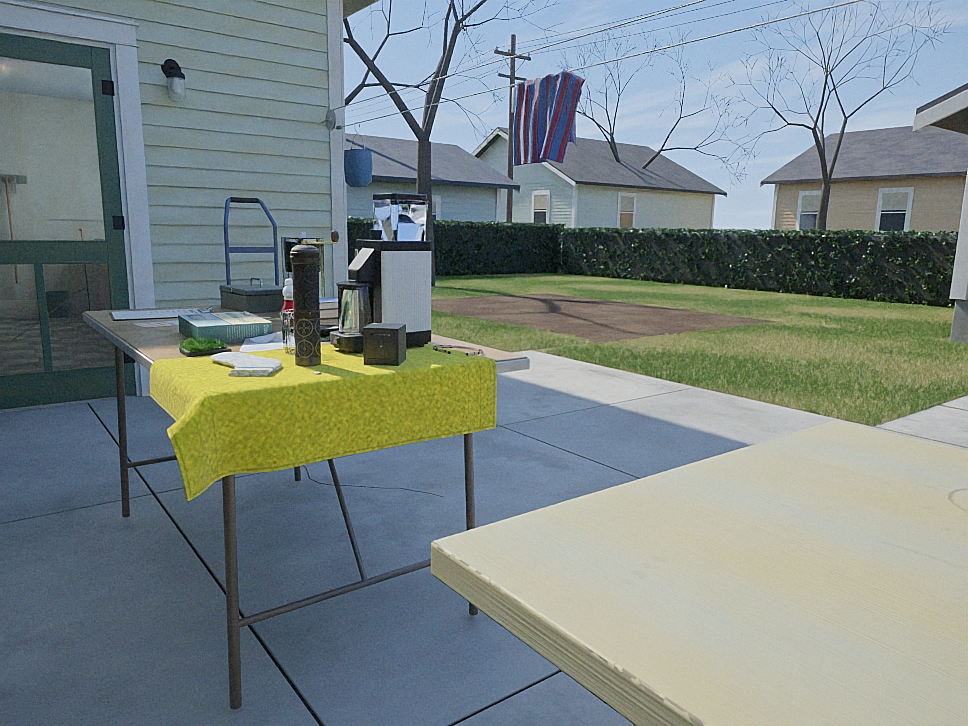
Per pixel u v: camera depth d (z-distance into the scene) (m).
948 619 0.528
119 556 2.200
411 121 11.924
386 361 1.537
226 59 4.256
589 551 0.630
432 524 2.482
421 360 1.592
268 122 4.468
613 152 30.920
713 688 0.443
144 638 1.767
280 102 4.495
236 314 1.995
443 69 11.986
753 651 0.483
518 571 0.591
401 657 1.708
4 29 3.593
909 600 0.555
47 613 1.872
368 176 4.250
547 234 17.228
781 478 0.829
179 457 1.186
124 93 3.947
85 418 3.750
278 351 1.672
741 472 0.847
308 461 1.361
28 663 1.658
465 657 1.712
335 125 4.519
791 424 3.882
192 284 4.343
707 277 13.831
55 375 3.979
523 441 3.481
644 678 0.452
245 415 1.276
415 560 2.209
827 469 0.864
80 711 1.498
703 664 0.468
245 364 1.442
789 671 0.462
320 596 1.590
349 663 1.681
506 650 1.744
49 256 3.871
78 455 3.150
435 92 12.037
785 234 12.452
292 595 1.986
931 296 10.648
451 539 0.650
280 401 1.310
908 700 0.435
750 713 0.420
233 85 4.301
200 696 1.553
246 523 2.462
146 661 1.674
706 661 0.471
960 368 5.435
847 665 0.469
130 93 3.965
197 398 1.240
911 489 0.800
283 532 2.395
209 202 4.321
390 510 2.598
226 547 1.443
